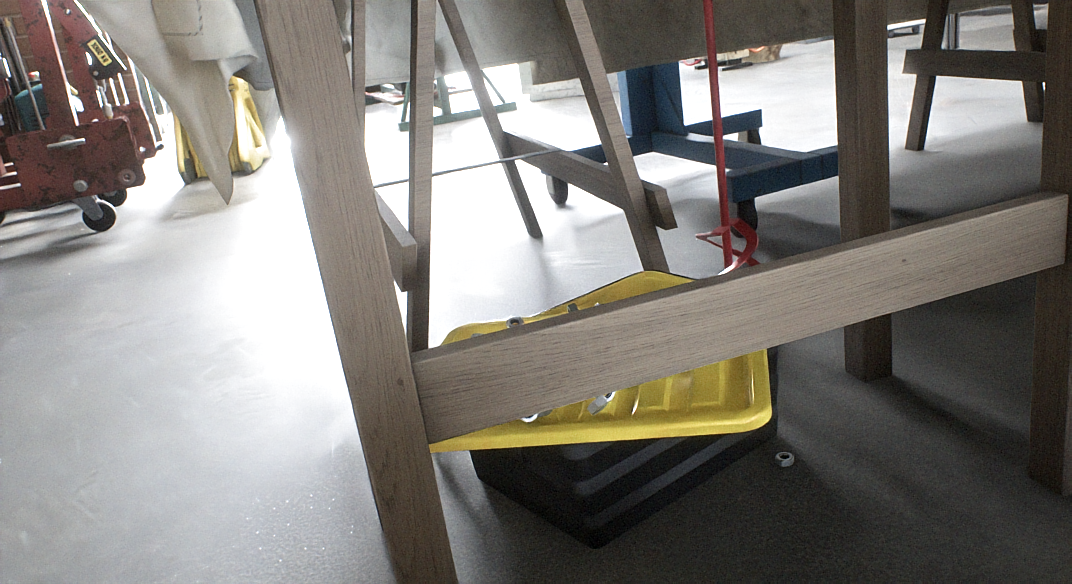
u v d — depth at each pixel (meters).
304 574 0.828
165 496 1.008
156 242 2.320
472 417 0.577
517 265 1.670
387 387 0.541
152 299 1.802
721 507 0.836
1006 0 2.342
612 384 0.605
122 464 1.102
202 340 1.513
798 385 1.049
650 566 0.767
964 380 1.004
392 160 3.054
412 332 1.073
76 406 1.307
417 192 1.028
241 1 1.075
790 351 1.141
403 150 3.236
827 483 0.849
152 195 3.064
